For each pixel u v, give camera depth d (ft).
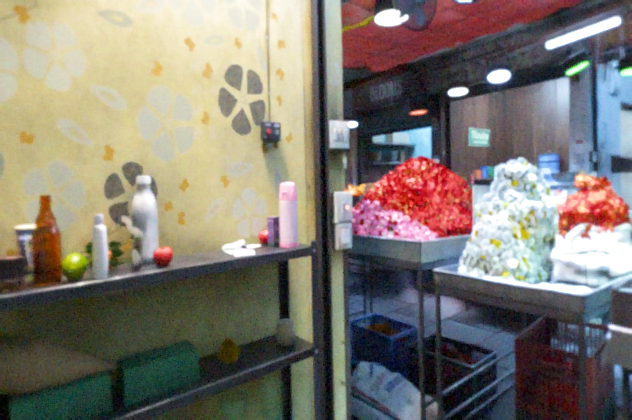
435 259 7.108
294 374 5.852
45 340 3.943
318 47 6.132
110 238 4.311
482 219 6.809
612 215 6.127
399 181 9.299
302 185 5.950
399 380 8.932
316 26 5.957
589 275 5.964
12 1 3.783
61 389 3.554
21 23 3.823
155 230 4.323
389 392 8.660
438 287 6.587
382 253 7.527
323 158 6.185
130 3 4.442
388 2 8.662
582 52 14.814
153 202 4.321
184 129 4.821
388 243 7.415
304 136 5.975
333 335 6.334
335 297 6.362
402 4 5.962
